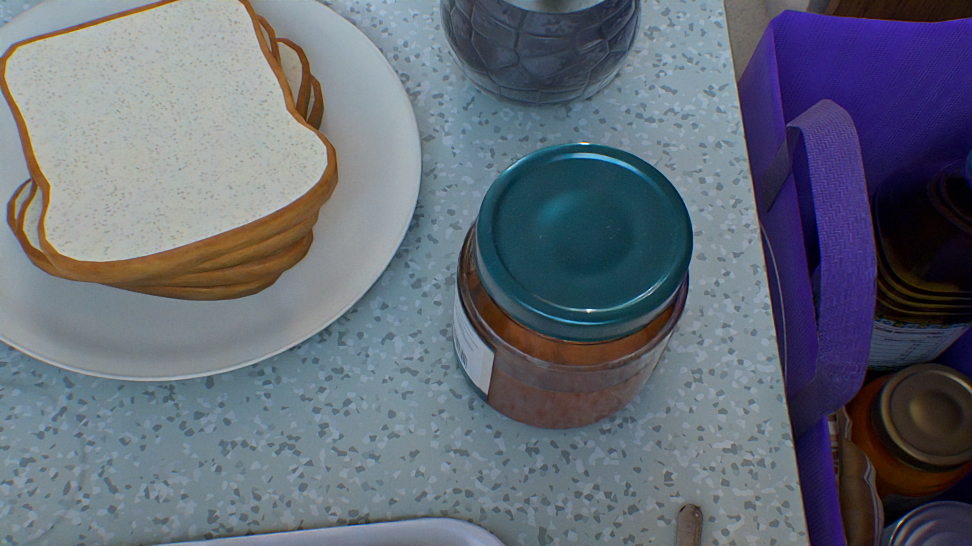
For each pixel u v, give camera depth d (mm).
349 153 528
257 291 498
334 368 497
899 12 1270
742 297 520
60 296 493
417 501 476
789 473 488
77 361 472
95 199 458
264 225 458
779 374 506
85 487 471
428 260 519
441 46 565
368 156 526
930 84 651
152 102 477
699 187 541
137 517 467
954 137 713
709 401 499
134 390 488
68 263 447
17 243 502
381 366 498
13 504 467
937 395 687
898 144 713
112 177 462
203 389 490
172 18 494
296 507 472
